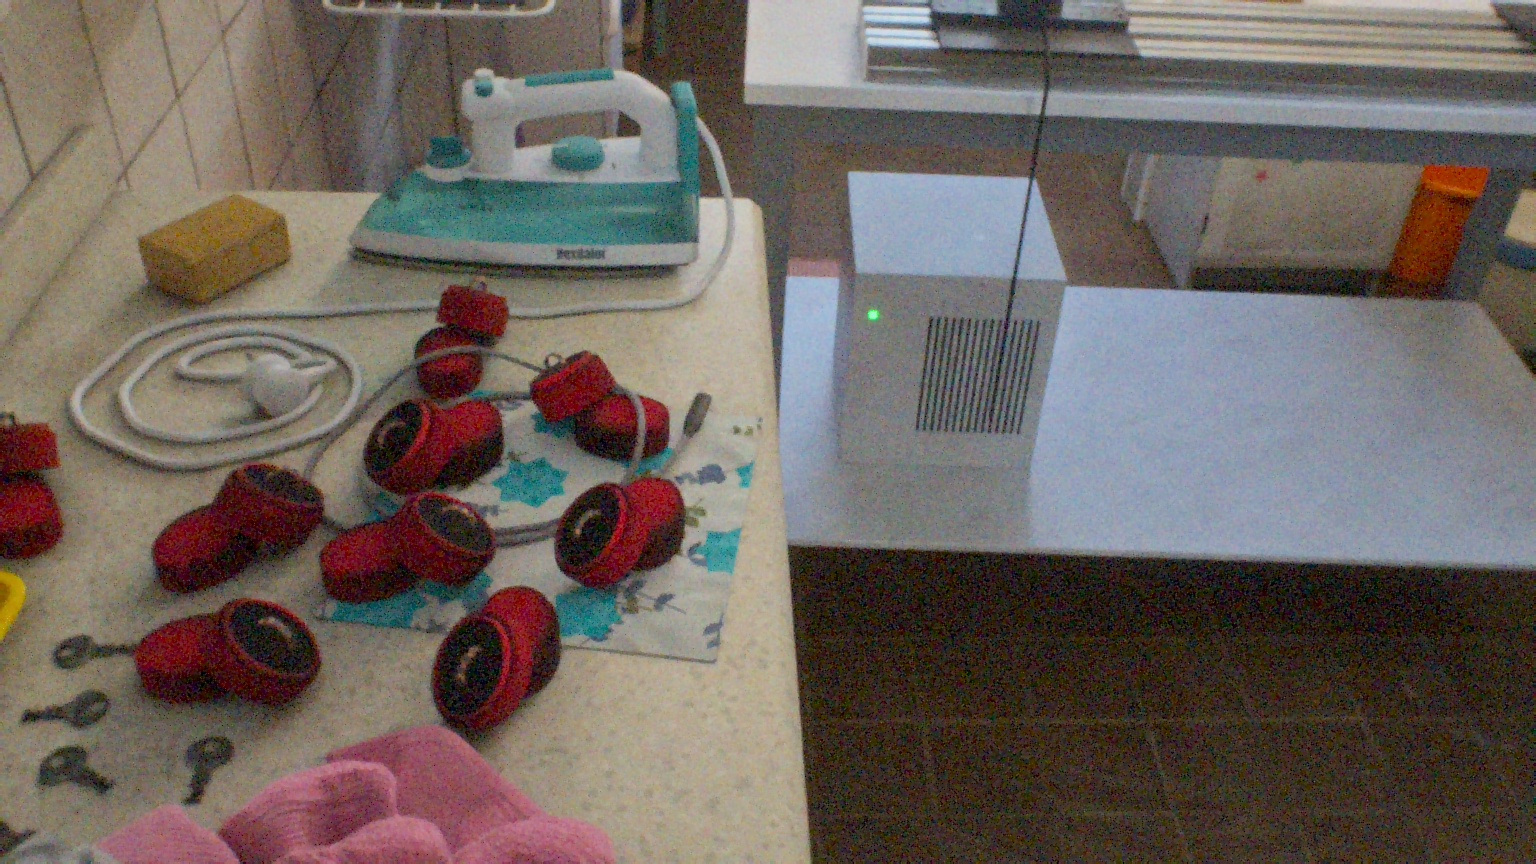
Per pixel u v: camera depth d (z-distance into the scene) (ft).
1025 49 4.417
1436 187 8.887
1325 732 6.195
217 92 4.752
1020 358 6.004
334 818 2.052
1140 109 4.545
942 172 10.473
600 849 2.004
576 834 2.017
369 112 6.986
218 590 2.577
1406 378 7.102
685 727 2.359
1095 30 4.573
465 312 3.102
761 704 2.406
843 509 6.101
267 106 5.315
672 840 2.176
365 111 6.901
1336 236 8.888
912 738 6.075
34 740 2.283
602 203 3.772
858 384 6.094
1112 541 6.001
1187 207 9.097
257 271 3.447
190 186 4.504
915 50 4.470
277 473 2.654
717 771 2.287
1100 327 7.377
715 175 10.290
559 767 2.281
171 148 4.337
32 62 3.426
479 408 2.924
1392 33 4.719
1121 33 4.560
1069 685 6.360
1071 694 6.316
